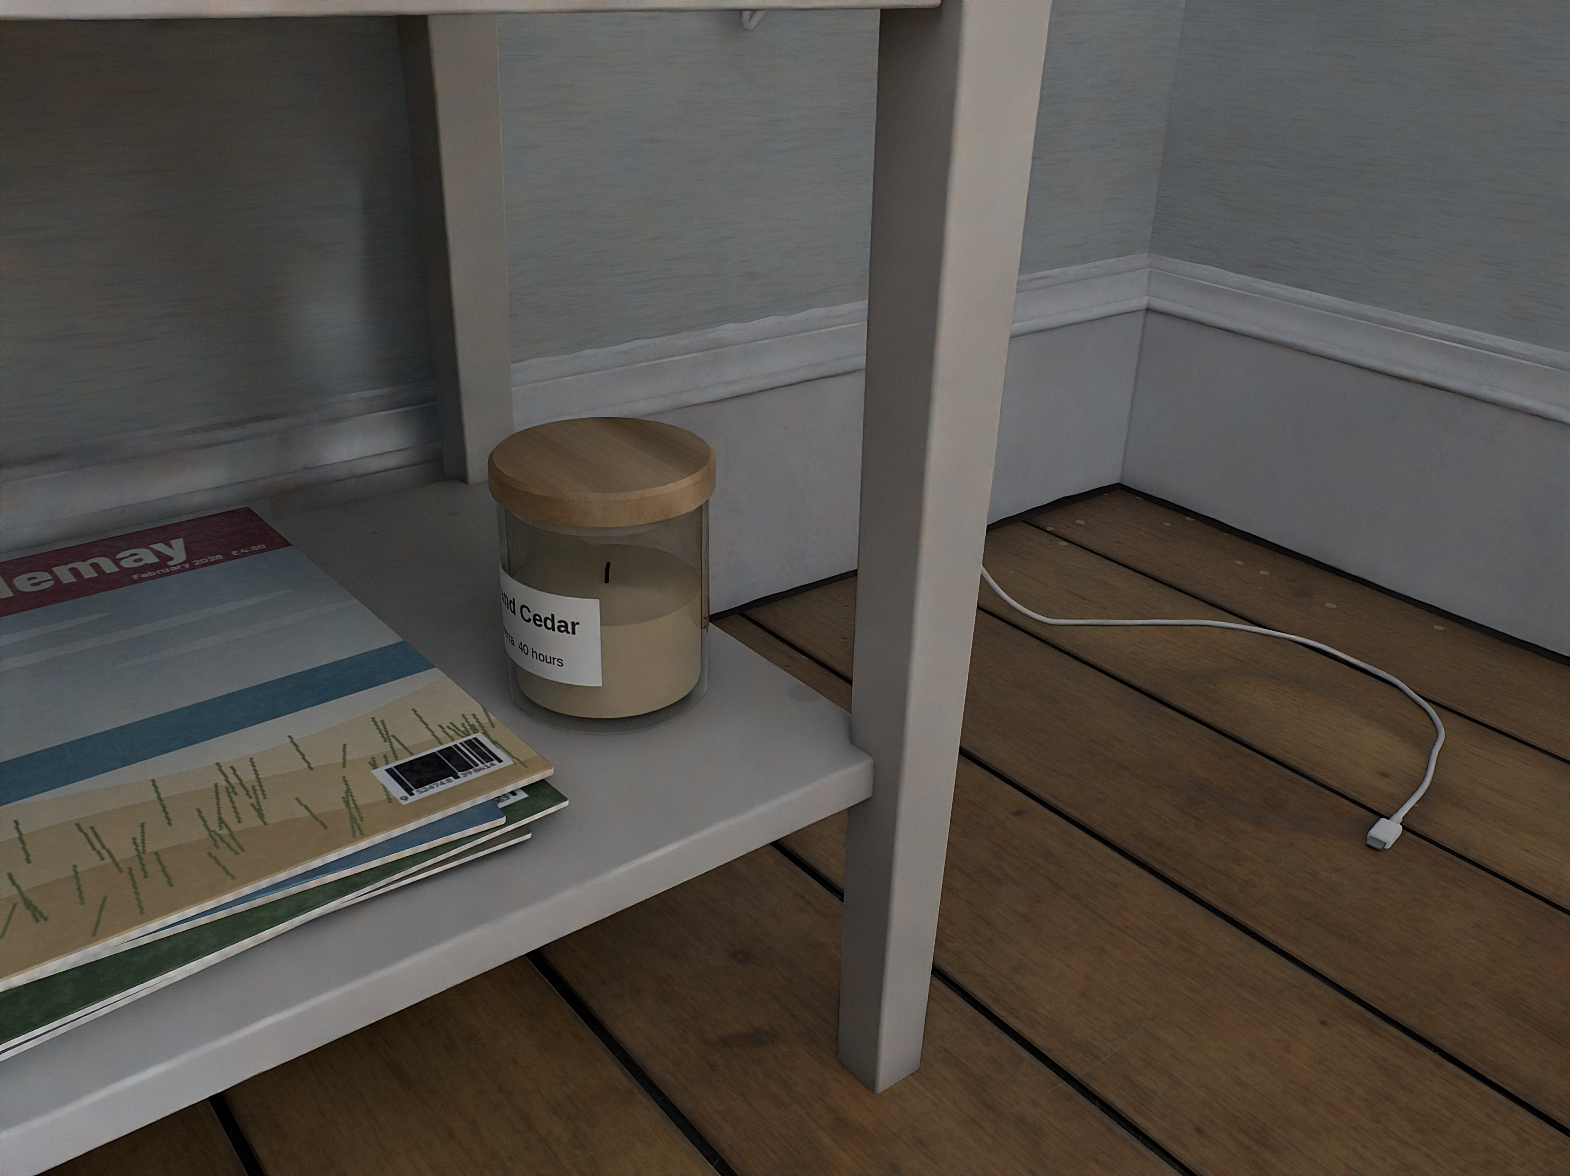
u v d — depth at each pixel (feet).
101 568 1.931
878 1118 1.830
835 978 2.070
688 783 1.601
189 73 2.092
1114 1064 1.930
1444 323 3.139
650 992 2.031
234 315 2.266
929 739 1.631
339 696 1.639
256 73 2.151
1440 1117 1.863
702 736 1.693
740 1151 1.775
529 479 1.575
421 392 2.495
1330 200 3.279
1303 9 3.212
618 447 1.678
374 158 2.316
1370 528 3.335
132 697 1.623
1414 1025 2.018
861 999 1.829
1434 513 3.197
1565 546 2.982
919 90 1.311
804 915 2.198
